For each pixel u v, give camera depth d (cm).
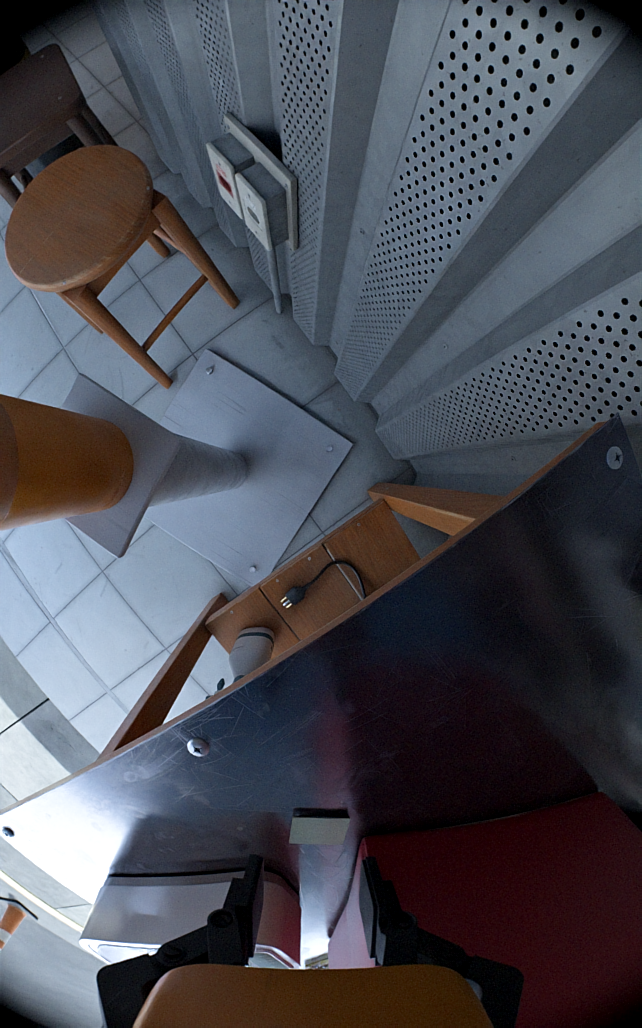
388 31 12.2
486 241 21.3
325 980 5.5
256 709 18.6
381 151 23.5
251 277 80.6
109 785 18.9
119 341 56.5
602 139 9.8
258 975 5.5
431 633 18.7
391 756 20.1
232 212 62.7
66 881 20.9
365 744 19.7
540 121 10.3
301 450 88.3
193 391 83.4
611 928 11.2
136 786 19.1
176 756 18.8
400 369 57.6
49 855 20.1
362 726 19.4
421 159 18.3
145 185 36.6
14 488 14.5
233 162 32.9
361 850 20.0
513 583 18.7
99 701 96.1
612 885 14.1
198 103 33.2
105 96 61.8
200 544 89.9
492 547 18.2
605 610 19.9
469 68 10.2
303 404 87.7
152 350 81.5
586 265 16.9
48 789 19.8
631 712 22.2
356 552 72.9
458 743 20.4
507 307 27.0
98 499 24.5
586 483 18.2
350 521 74.5
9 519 15.4
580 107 8.5
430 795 21.1
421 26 10.9
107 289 76.8
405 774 20.5
